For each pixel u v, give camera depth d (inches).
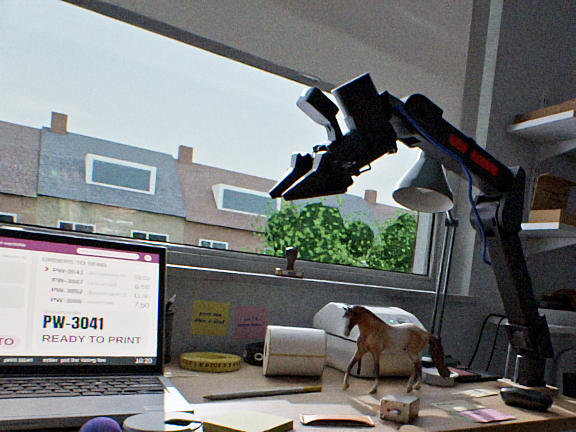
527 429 32.49
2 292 27.64
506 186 36.98
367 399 33.52
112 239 42.78
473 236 61.35
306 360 37.02
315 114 28.45
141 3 39.23
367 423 27.74
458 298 59.26
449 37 56.67
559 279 71.40
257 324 46.61
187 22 41.23
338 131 29.59
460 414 31.98
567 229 55.32
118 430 19.79
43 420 21.27
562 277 71.74
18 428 20.78
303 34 46.92
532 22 62.53
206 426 23.84
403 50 53.34
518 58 61.86
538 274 68.67
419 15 54.05
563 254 71.27
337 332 42.39
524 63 62.55
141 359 30.99
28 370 27.71
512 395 36.30
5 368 27.15
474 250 61.32
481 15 58.96
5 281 27.81
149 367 31.18
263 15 44.64
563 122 55.74
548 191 60.95
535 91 64.24
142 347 31.14
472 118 59.91
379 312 43.12
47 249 29.19
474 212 35.89
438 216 62.81
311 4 47.03
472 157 34.72
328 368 42.93
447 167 35.35
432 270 63.25
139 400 25.32
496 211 36.54
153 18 39.81
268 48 45.23
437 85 56.41
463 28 57.66
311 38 47.41
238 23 43.51
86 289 29.96
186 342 43.21
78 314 29.51
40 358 28.10
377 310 43.56
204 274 42.38
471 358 60.71
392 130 30.60
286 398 31.43
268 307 47.08
